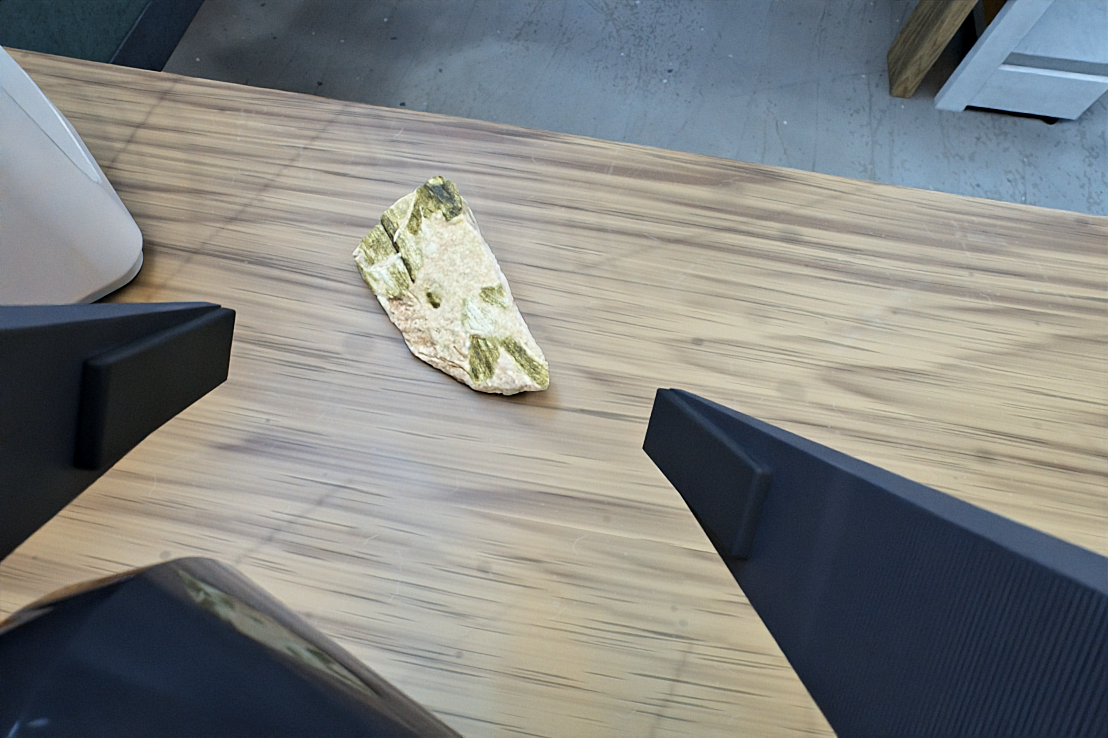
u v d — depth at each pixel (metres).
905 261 0.248
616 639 0.188
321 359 0.223
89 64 0.279
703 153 1.379
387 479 0.206
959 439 0.218
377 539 0.198
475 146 0.266
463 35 1.512
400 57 1.474
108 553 0.194
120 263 0.220
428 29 1.517
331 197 0.253
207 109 0.271
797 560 0.057
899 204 0.260
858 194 0.262
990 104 1.426
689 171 0.264
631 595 0.193
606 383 0.223
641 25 1.546
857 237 0.253
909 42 1.416
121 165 0.257
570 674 0.184
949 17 1.285
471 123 0.272
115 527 0.197
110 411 0.054
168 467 0.205
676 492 0.207
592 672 0.184
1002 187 1.365
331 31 1.504
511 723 0.178
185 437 0.210
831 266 0.246
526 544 0.199
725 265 0.245
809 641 0.053
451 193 0.224
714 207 0.257
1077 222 0.259
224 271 0.237
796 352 0.230
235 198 0.251
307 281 0.236
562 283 0.239
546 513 0.203
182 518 0.199
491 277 0.216
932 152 1.401
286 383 0.219
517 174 0.261
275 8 1.532
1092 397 0.226
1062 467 0.215
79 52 1.219
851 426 0.219
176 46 1.465
